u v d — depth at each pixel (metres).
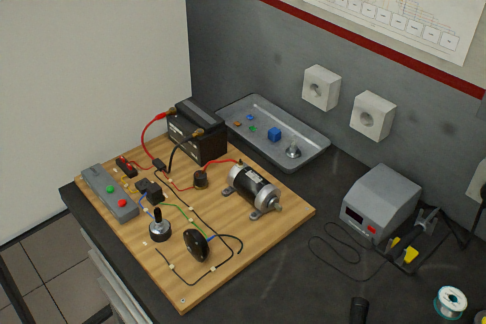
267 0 1.207
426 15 0.875
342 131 1.188
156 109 1.261
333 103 1.147
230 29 1.387
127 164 1.087
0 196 1.039
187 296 0.846
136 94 1.185
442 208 1.037
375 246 0.962
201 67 1.612
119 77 1.121
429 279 0.900
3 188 1.035
